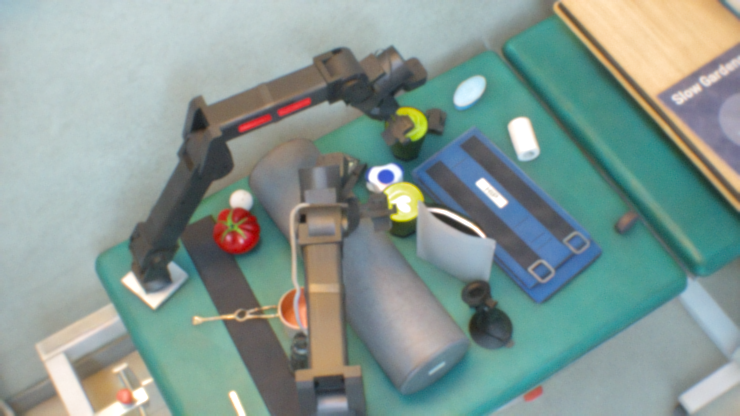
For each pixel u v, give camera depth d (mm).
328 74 1544
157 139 1853
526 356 1753
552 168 1939
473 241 1638
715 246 1849
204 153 1517
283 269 1846
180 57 1708
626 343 2432
